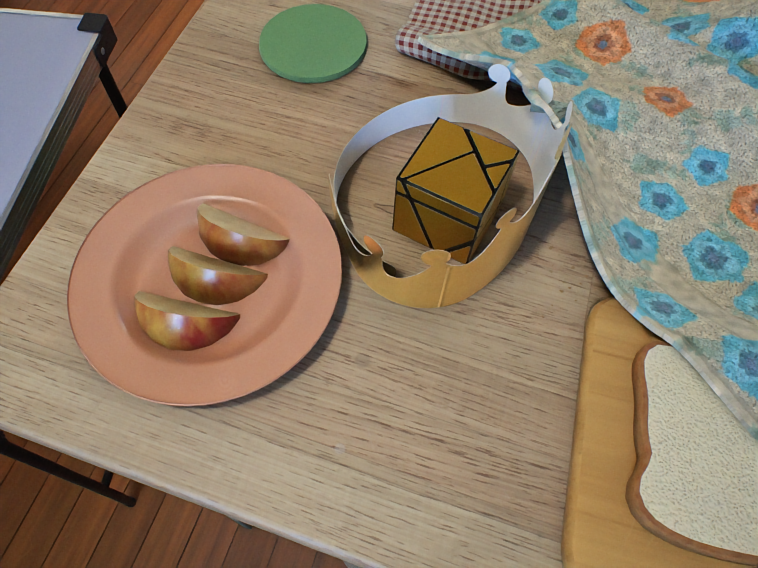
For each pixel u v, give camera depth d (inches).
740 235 16.44
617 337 14.56
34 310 15.57
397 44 19.67
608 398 13.81
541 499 13.26
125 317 15.01
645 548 12.27
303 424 14.09
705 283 15.69
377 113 18.90
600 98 18.20
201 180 16.80
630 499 12.50
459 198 14.34
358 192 17.40
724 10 19.40
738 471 12.52
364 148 17.95
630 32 19.64
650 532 12.42
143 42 72.94
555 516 13.09
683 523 12.03
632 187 17.18
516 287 15.86
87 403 14.35
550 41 20.15
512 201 17.22
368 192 17.39
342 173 17.35
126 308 15.22
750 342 13.86
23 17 33.73
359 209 17.10
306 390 14.50
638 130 17.87
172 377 14.01
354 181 17.59
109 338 14.49
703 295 15.43
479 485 13.41
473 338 15.15
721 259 16.07
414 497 13.29
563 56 19.77
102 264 15.51
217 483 13.45
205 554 45.26
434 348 15.02
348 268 16.16
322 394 14.45
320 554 45.24
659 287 15.40
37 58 32.11
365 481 13.46
